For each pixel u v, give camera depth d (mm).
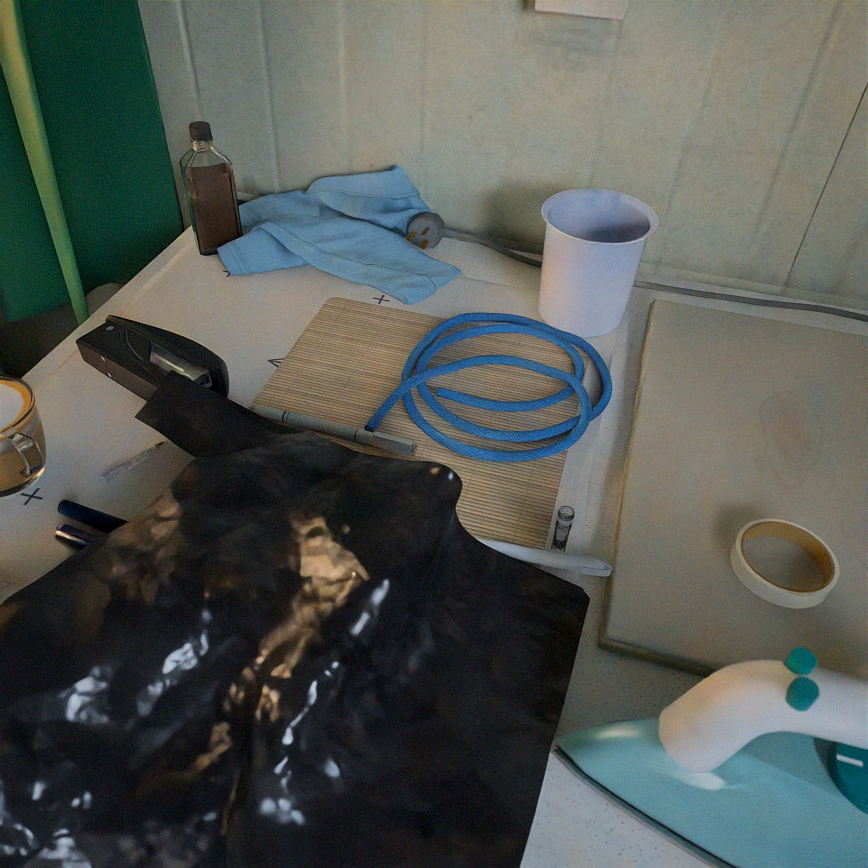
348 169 941
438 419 687
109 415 681
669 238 883
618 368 761
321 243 871
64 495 611
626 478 632
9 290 1079
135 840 447
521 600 545
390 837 432
